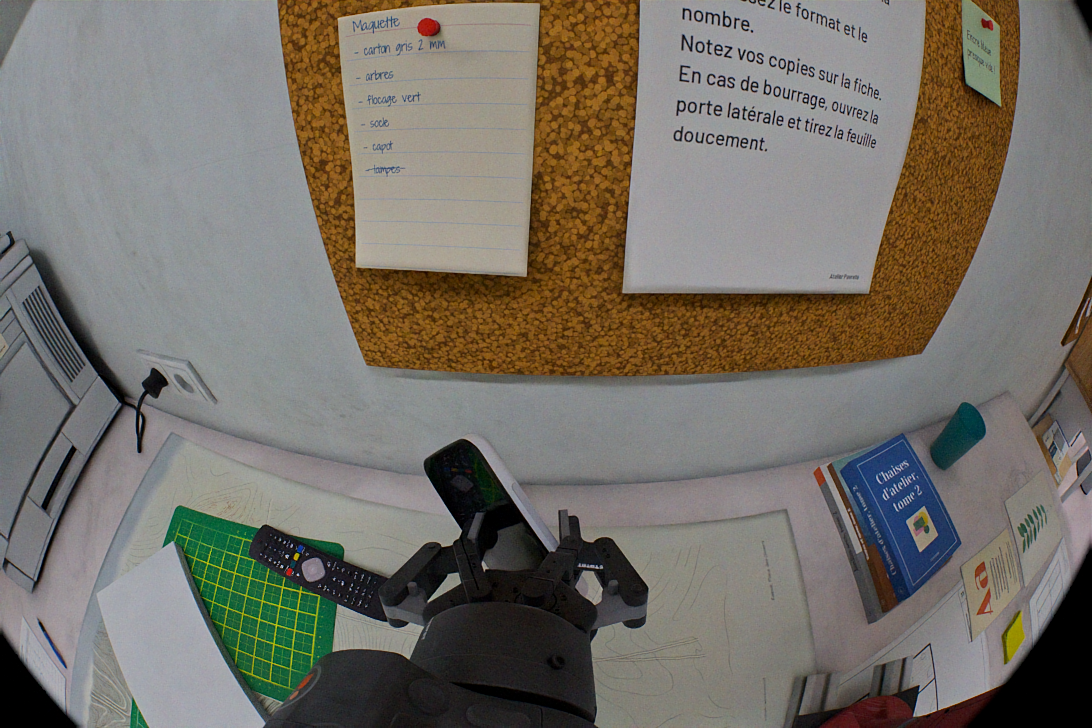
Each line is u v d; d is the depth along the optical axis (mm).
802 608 245
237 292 294
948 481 291
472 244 215
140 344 372
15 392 182
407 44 161
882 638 162
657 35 152
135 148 206
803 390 331
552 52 163
